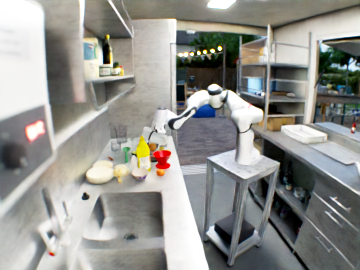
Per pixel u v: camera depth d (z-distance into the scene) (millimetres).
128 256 648
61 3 430
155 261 670
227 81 12043
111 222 991
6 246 380
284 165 2109
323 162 1264
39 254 526
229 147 4105
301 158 1385
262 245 1601
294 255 1427
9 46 246
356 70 19165
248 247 1465
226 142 4398
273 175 1378
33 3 298
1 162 230
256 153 1398
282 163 2156
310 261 1183
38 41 335
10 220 426
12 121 264
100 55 1560
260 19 2152
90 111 1318
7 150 236
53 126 787
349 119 6571
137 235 908
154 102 1849
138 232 931
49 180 696
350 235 871
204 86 11940
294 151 1492
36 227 551
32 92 328
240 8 1812
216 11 1965
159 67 1771
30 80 319
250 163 1352
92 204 884
